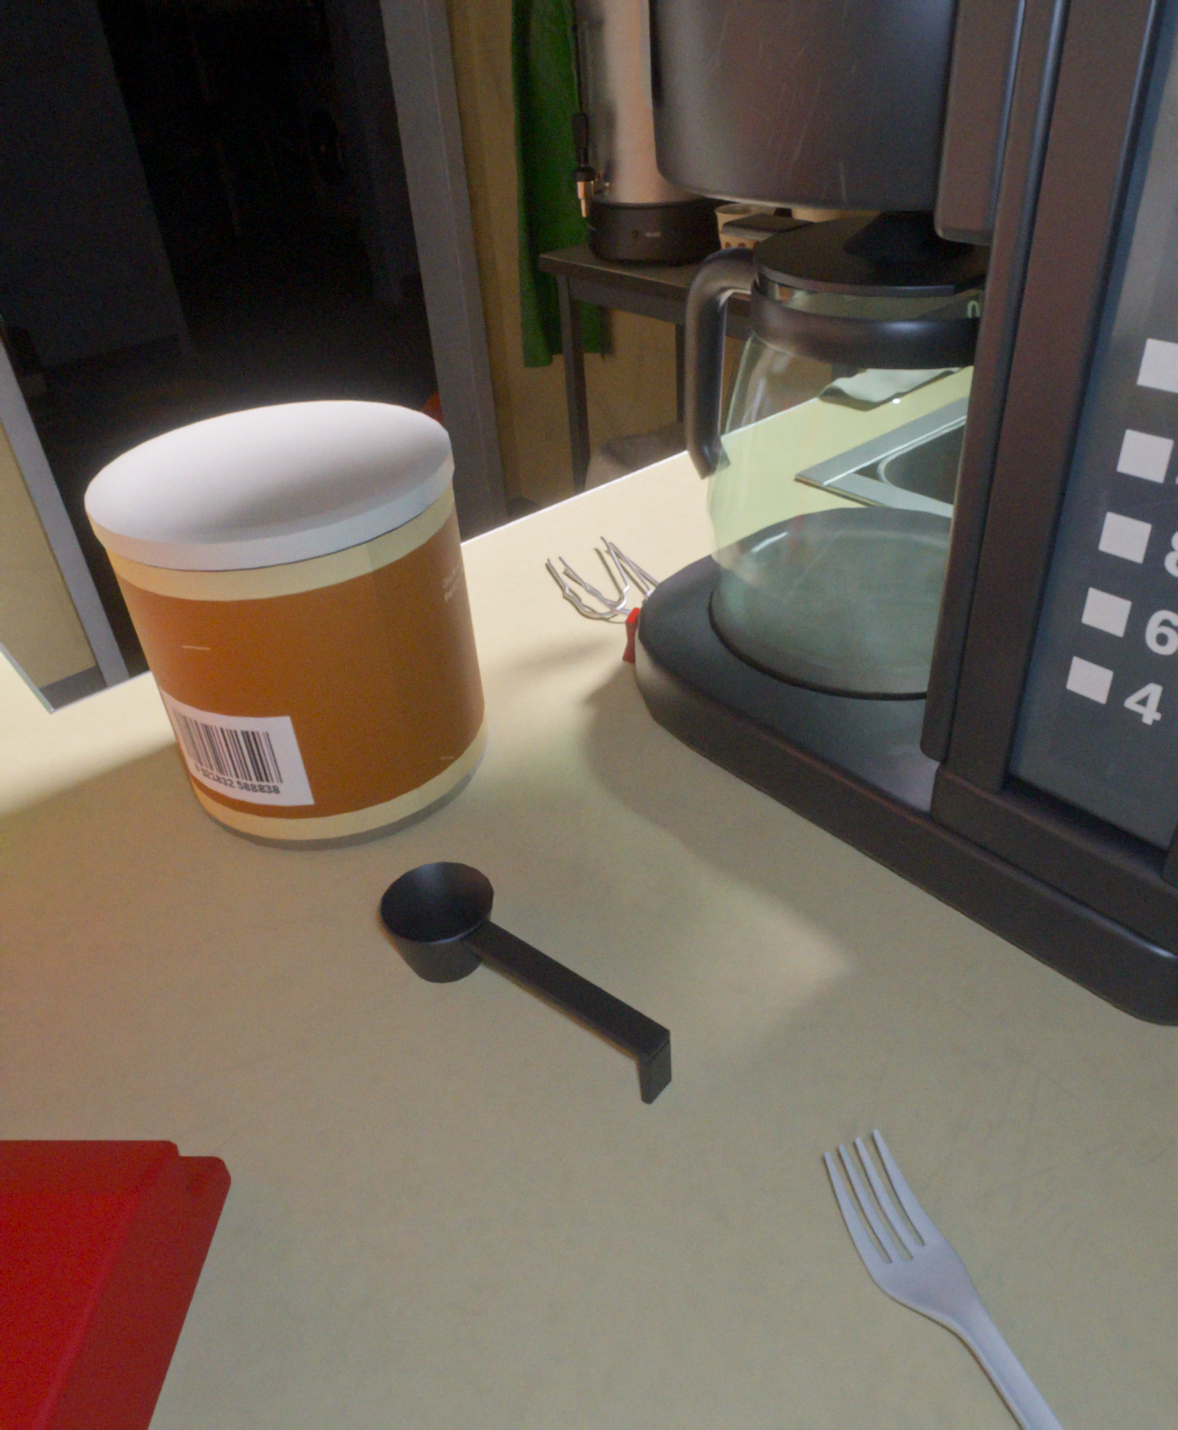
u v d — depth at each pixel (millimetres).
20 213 3622
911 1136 298
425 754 406
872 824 368
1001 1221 277
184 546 333
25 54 3451
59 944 381
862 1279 268
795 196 302
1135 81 212
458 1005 346
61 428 3549
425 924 369
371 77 4183
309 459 382
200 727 386
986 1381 247
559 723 469
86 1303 228
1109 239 229
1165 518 365
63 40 3500
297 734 377
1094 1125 297
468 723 425
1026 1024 326
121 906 394
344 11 4018
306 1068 331
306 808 397
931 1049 321
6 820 440
